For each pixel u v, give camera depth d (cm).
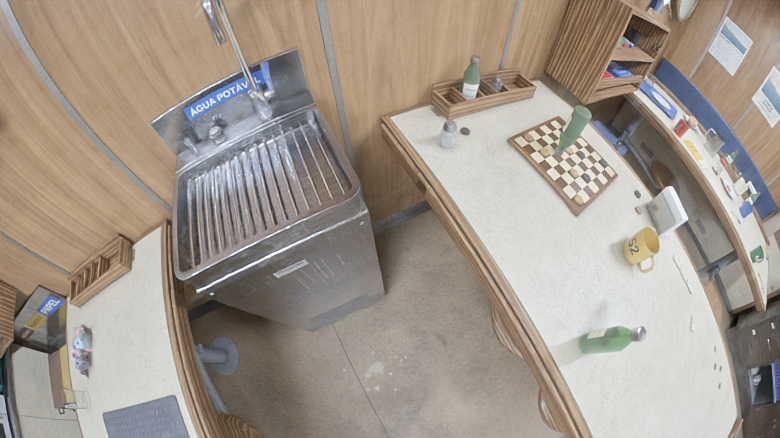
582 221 57.5
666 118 86.8
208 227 42.5
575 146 67.9
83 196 36.0
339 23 45.2
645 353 40.5
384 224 137.9
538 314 48.0
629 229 56.1
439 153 67.3
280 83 50.1
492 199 60.7
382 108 73.0
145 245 56.7
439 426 96.3
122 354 41.5
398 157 72.6
